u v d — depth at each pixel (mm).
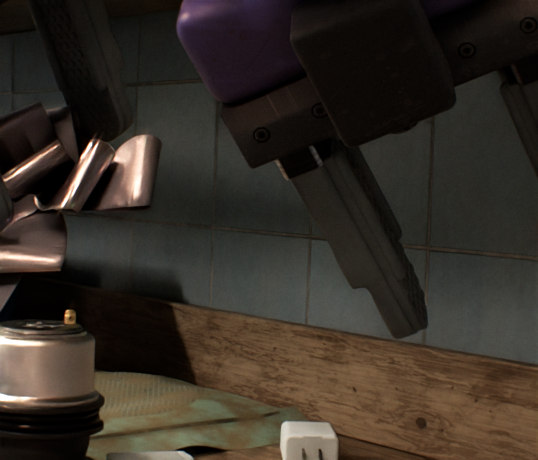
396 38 310
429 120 324
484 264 1005
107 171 517
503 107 990
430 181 1052
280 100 345
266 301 1219
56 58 539
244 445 1043
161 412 1060
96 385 1166
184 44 339
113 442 993
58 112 541
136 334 1355
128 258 1408
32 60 1585
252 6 330
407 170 1073
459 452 995
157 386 1148
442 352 1012
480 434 978
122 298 1377
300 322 1180
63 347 822
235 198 1257
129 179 505
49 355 817
